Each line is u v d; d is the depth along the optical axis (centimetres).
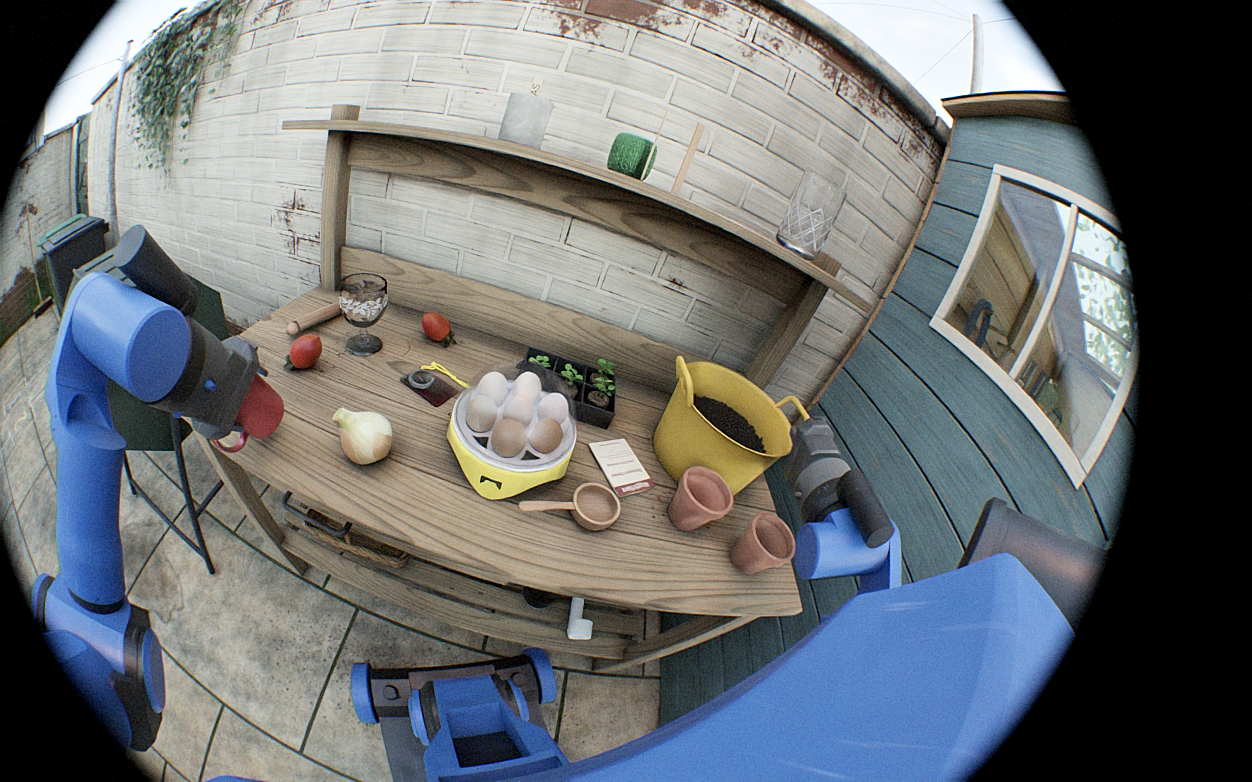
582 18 44.8
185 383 16.8
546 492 50.9
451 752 22.0
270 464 37.7
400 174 68.0
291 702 50.7
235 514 90.5
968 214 33.5
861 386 64.9
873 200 53.1
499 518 44.9
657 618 114.6
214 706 32.4
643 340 77.3
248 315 98.4
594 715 78.3
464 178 62.1
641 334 83.6
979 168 26.4
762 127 51.9
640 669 95.4
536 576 39.4
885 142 44.2
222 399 24.7
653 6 40.9
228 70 45.2
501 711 34.5
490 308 78.1
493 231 73.9
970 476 29.3
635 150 46.3
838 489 30.0
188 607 53.2
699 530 52.1
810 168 54.0
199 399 19.4
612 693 86.2
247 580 75.0
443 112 59.2
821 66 39.6
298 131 61.0
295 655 64.3
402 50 50.1
